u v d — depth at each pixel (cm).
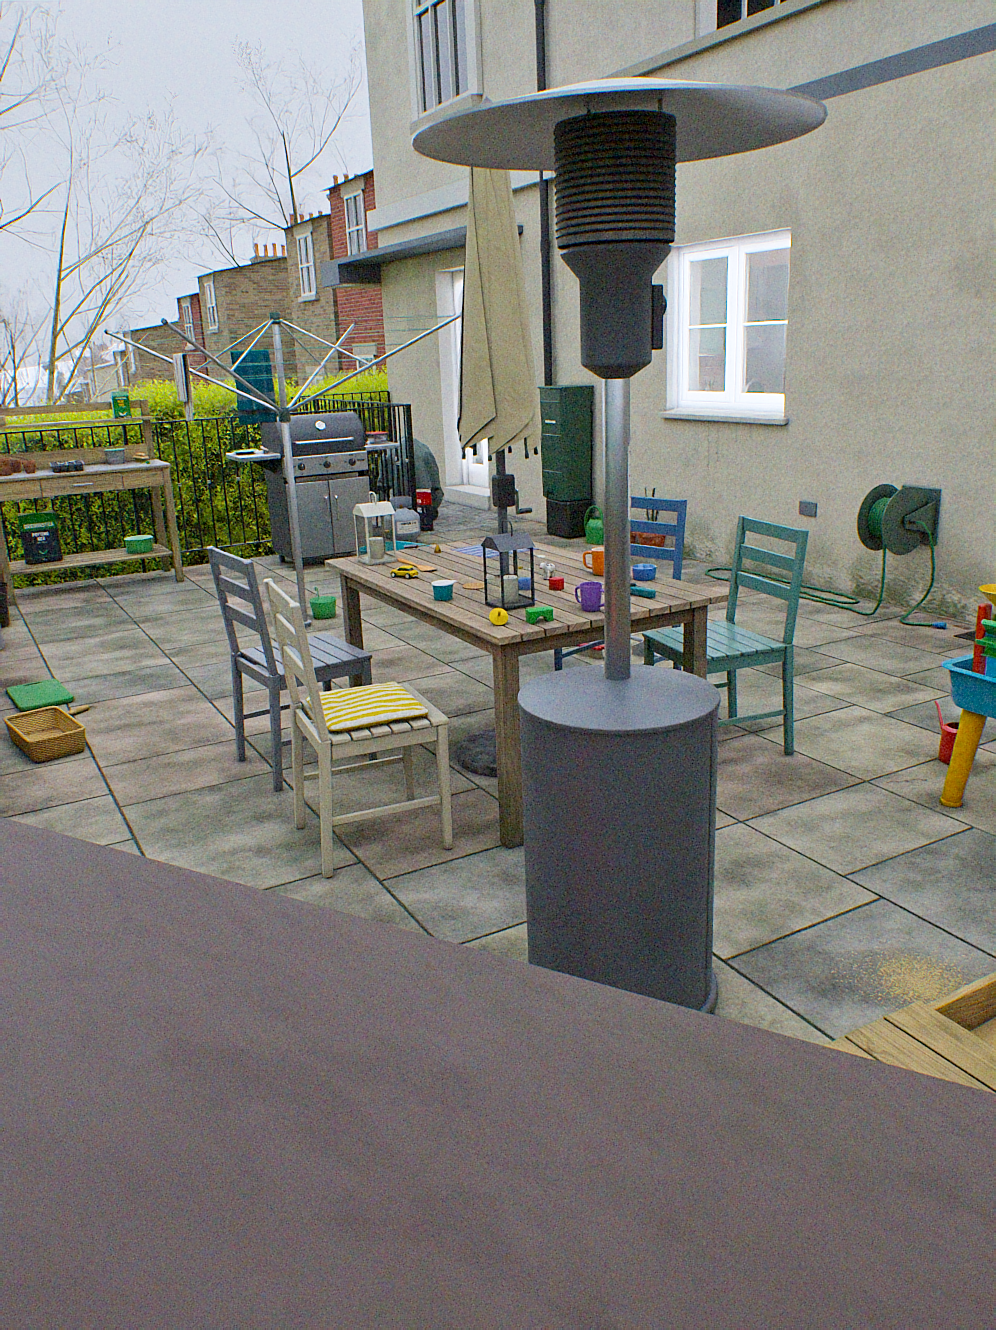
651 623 345.9
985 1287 32.3
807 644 545.8
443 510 1046.2
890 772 384.6
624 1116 32.1
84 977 24.6
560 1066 33.7
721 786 378.5
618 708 225.4
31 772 418.7
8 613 655.6
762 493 694.0
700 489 748.6
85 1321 14.8
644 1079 36.4
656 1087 36.2
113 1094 20.5
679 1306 22.7
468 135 212.5
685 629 358.6
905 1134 45.7
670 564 752.7
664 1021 45.1
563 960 241.3
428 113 991.8
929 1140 46.6
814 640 552.4
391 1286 18.7
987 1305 31.0
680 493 769.1
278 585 738.6
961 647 531.2
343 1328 17.1
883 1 550.0
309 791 389.2
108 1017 23.3
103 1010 23.5
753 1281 25.5
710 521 745.1
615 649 234.2
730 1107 37.9
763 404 691.8
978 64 510.3
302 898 313.2
